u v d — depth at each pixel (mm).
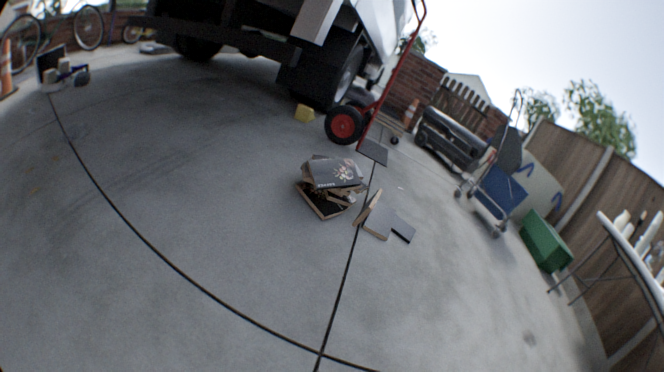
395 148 1877
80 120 479
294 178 870
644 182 536
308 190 795
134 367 183
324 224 733
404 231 872
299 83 1357
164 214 472
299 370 343
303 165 767
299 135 1226
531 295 923
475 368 450
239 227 569
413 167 1672
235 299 410
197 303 359
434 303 633
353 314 504
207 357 285
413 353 458
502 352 522
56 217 233
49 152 291
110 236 332
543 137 2401
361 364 397
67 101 478
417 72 2659
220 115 1034
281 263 542
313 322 447
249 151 884
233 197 645
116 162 484
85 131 467
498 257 1113
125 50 1421
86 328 161
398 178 1343
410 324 535
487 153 2462
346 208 831
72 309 158
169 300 328
